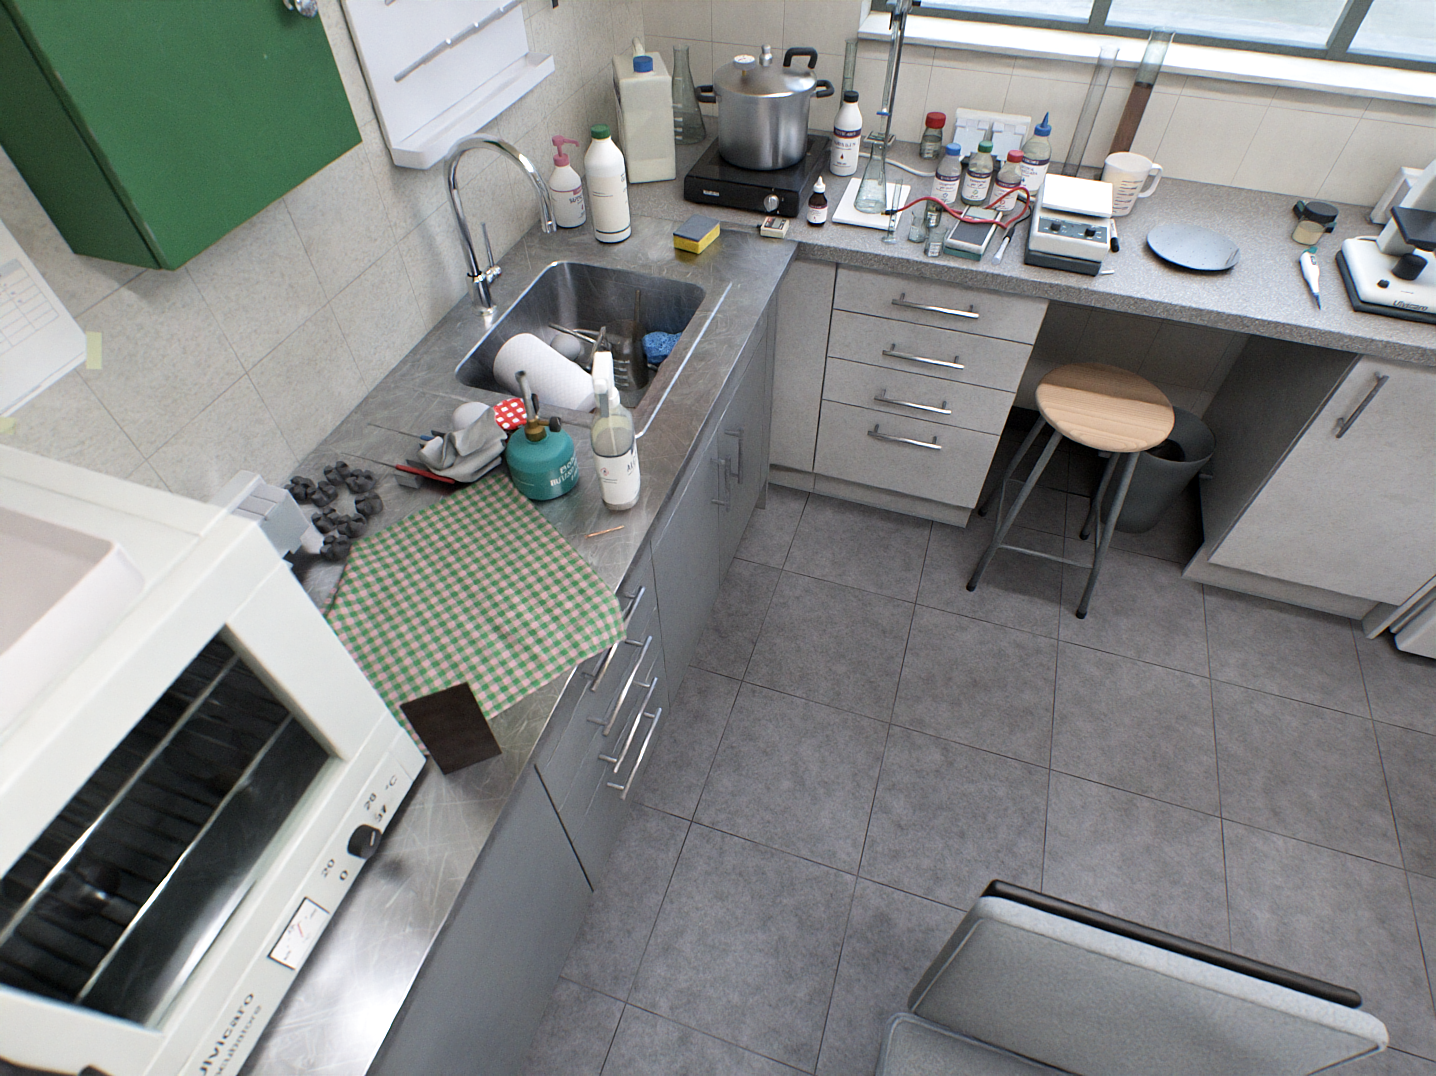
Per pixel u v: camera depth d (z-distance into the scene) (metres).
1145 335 2.297
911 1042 1.142
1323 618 2.175
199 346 1.069
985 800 1.845
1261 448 1.952
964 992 1.002
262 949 0.728
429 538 1.188
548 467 1.190
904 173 1.980
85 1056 0.560
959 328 1.840
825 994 1.583
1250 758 1.906
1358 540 1.911
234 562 0.589
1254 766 1.893
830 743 1.943
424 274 1.491
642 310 1.741
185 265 1.020
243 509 1.077
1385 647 2.111
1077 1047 1.001
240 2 0.844
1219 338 2.231
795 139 1.816
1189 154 1.917
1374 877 1.719
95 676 0.510
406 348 1.494
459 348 1.502
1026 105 1.955
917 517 2.434
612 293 1.735
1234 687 2.036
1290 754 1.912
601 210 1.700
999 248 1.716
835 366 2.037
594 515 1.219
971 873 1.737
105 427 0.970
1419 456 1.702
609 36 1.944
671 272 1.674
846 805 1.840
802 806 1.840
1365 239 1.754
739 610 2.208
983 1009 1.019
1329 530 1.917
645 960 1.627
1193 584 2.257
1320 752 1.914
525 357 1.496
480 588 1.125
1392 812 1.814
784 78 1.730
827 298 1.895
